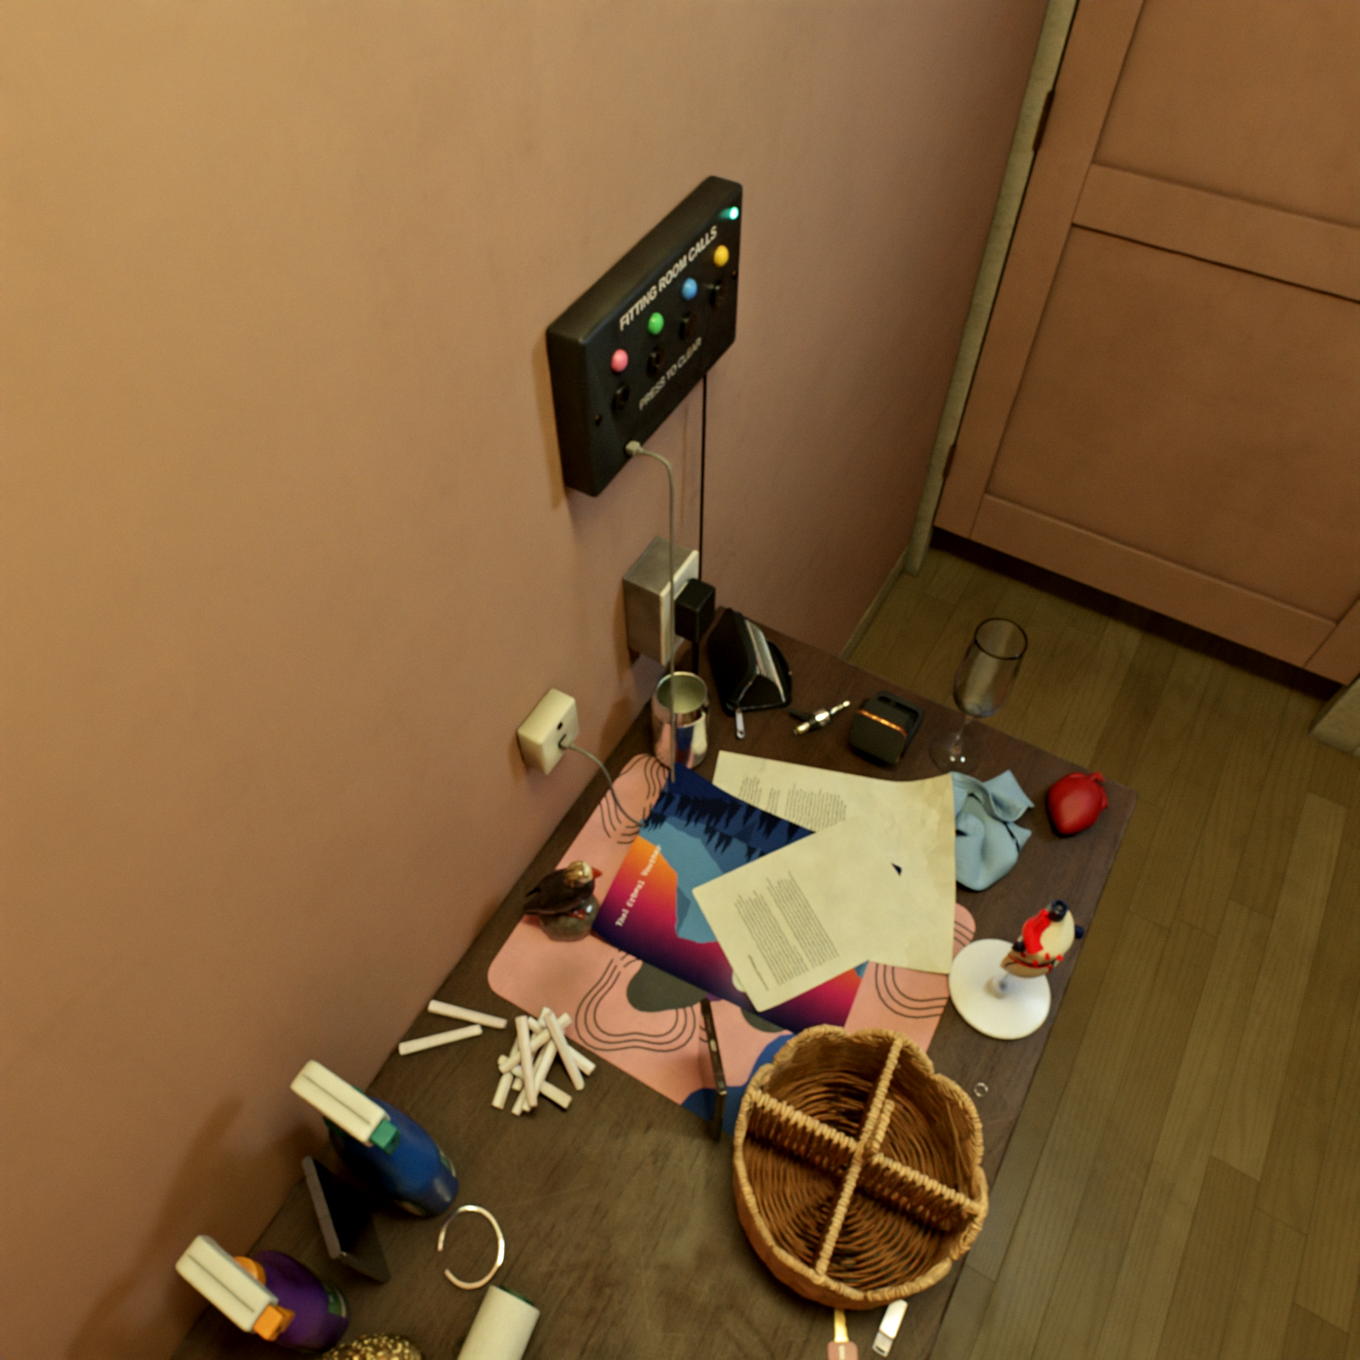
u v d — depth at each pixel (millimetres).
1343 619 1997
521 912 1089
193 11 408
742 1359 851
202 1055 721
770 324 1090
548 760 973
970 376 2054
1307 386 1737
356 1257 799
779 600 1610
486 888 1049
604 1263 895
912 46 1117
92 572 475
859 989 1030
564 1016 979
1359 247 1545
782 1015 1016
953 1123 883
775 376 1171
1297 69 1443
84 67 380
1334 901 2017
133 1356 812
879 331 1473
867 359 1478
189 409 485
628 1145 951
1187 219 1645
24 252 389
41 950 545
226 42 425
